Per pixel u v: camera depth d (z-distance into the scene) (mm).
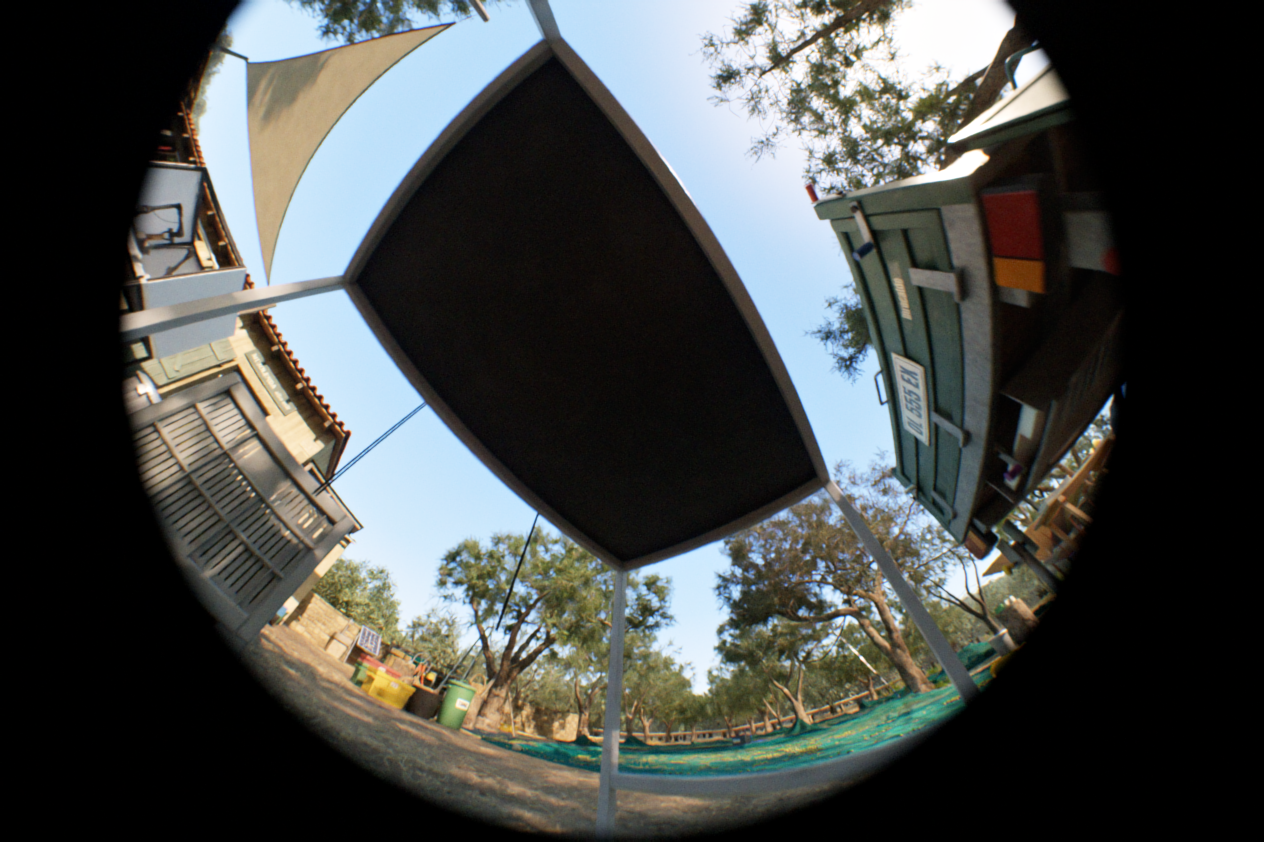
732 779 171
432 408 610
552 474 687
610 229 492
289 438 2811
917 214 301
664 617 4568
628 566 787
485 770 504
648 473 666
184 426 390
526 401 616
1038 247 138
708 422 608
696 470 657
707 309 528
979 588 3998
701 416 604
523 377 597
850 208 432
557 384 597
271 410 2713
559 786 503
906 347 501
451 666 4739
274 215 1933
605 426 625
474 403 630
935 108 1604
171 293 719
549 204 481
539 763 906
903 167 2079
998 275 206
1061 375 185
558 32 336
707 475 661
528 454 669
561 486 700
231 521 418
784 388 540
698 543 725
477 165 460
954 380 366
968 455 370
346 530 796
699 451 636
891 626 2533
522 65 370
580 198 476
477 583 4671
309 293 422
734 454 636
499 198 480
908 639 5612
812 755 727
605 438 636
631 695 9040
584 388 596
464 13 2505
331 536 724
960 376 346
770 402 586
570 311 544
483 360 590
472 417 645
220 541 353
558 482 695
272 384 2877
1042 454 211
